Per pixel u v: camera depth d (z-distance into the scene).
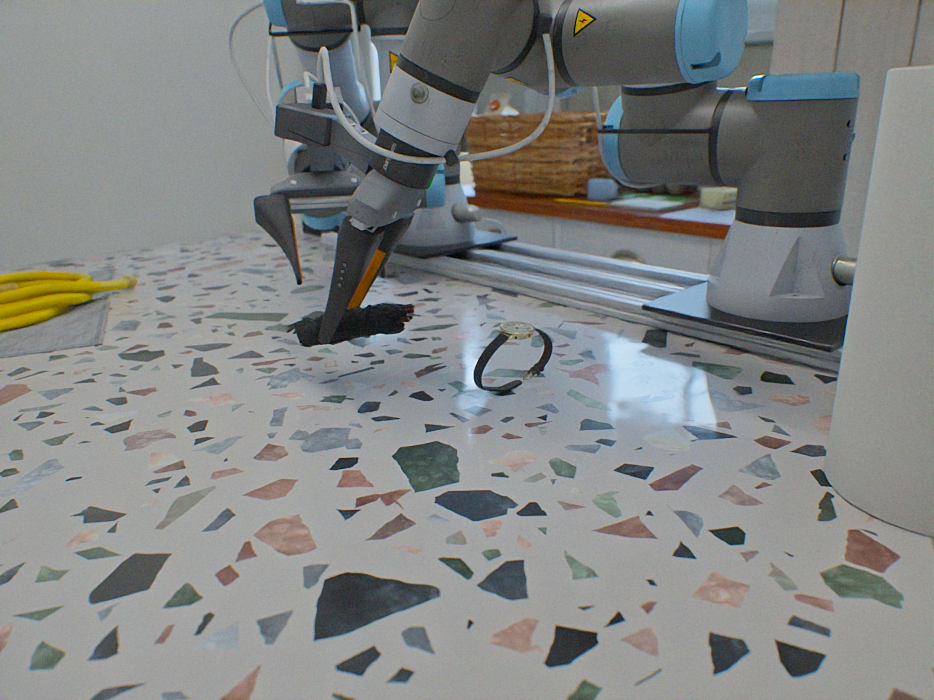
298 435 0.496
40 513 0.410
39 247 1.083
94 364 0.648
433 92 0.470
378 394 0.562
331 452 0.471
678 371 0.589
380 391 0.567
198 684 0.285
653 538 0.369
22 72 1.017
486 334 0.697
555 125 1.690
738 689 0.274
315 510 0.404
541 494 0.413
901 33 1.028
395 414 0.525
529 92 2.182
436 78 0.467
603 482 0.424
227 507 0.410
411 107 0.476
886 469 0.369
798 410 0.511
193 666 0.294
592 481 0.425
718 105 0.634
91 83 1.078
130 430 0.512
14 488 0.438
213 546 0.374
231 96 1.222
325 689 0.280
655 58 0.455
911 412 0.353
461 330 0.711
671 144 0.660
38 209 1.070
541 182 1.791
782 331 0.597
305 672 0.289
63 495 0.428
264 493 0.423
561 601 0.325
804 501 0.398
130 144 1.134
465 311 0.775
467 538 0.374
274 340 0.699
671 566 0.347
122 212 1.149
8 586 0.347
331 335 0.563
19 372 0.634
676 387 0.557
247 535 0.382
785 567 0.343
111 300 0.865
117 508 0.412
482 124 1.856
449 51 0.458
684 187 1.731
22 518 0.405
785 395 0.537
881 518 0.377
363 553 0.364
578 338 0.677
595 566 0.348
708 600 0.323
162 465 0.460
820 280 0.612
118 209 1.144
